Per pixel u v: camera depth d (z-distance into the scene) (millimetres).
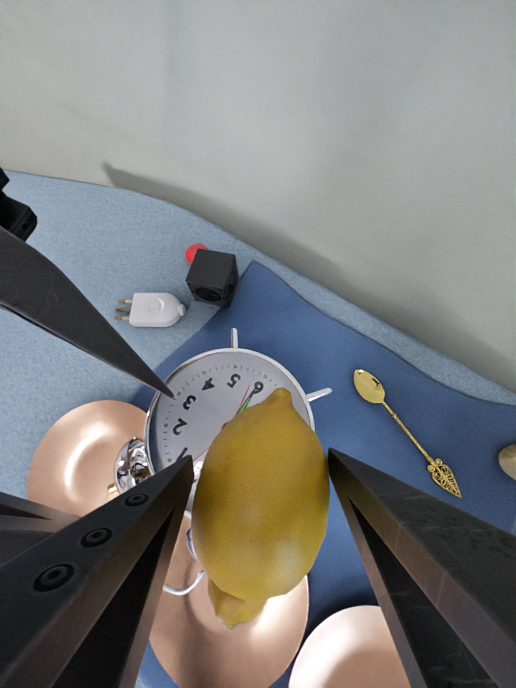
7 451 260
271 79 214
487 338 297
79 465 250
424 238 247
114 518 70
